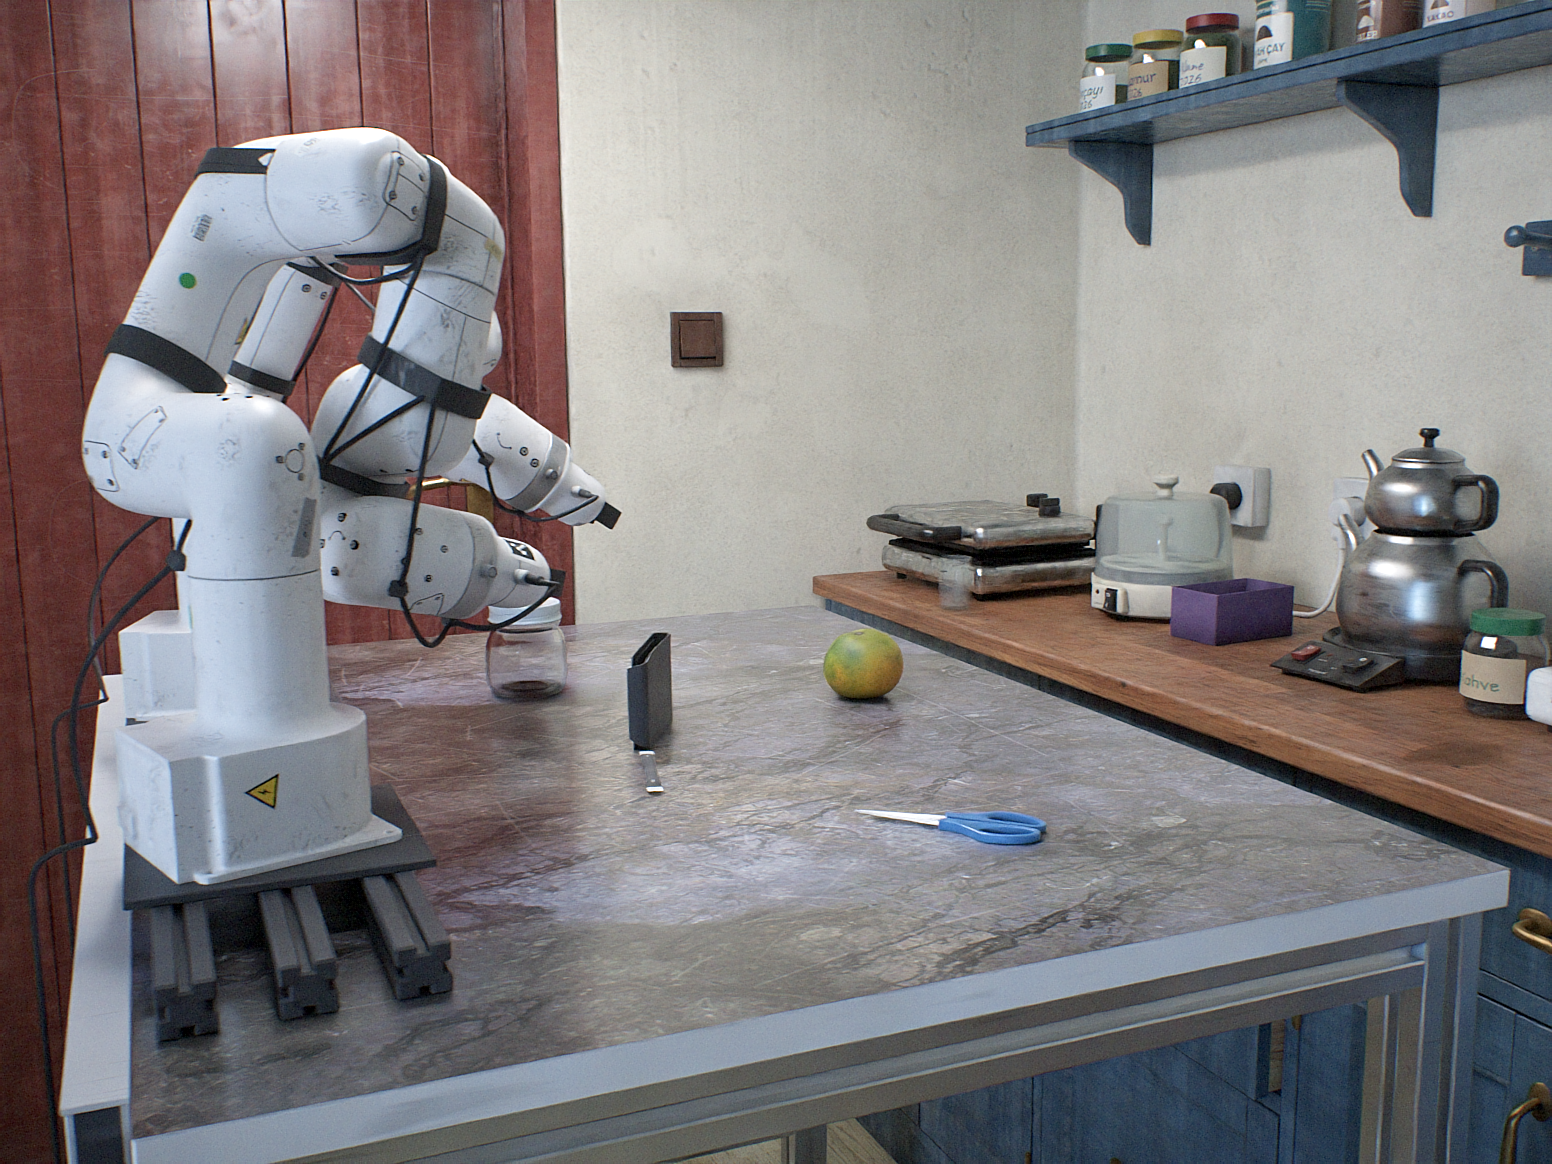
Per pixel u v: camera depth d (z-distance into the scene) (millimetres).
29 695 2134
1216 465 2201
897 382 2422
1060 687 1786
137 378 972
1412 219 1875
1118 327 2449
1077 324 2538
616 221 2204
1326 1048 1414
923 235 2402
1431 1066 1008
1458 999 1009
